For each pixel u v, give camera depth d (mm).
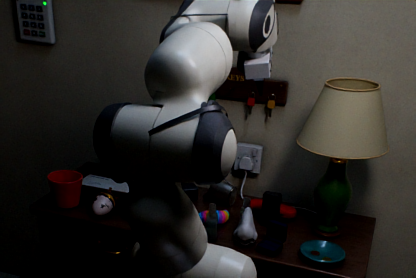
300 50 1674
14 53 2037
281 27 1667
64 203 1741
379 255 1852
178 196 818
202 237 914
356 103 1418
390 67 1609
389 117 1664
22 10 1924
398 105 1642
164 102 801
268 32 1083
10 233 2420
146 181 816
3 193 2338
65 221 1751
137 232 836
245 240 1551
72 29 1915
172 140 768
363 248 1591
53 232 1788
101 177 1971
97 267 2220
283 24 1662
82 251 1778
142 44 1844
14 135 2191
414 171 1702
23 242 2415
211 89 838
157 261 911
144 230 818
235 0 1053
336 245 1550
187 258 905
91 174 2000
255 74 1226
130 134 789
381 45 1595
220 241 1598
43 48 1985
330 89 1448
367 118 1428
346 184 1566
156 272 979
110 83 1946
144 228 814
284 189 1873
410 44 1570
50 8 1893
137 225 818
